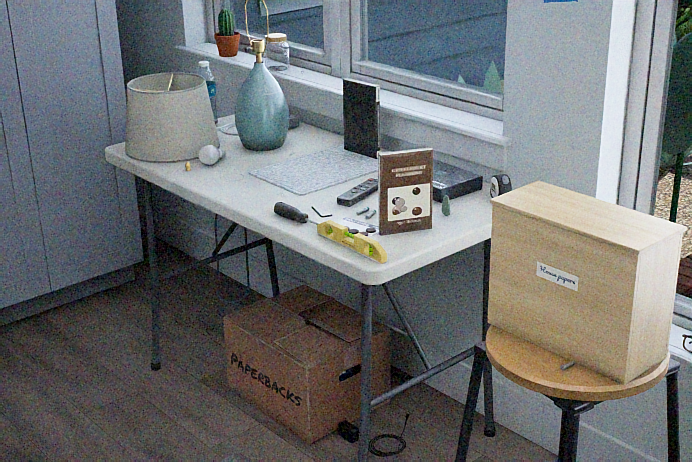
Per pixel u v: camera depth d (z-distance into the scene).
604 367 1.724
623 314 1.660
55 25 3.208
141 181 4.176
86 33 3.288
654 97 2.321
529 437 2.799
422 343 3.044
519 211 1.767
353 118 2.816
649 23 2.270
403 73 2.916
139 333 3.423
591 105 2.339
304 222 2.387
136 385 3.114
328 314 2.965
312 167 2.746
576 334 1.752
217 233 3.820
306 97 3.136
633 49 2.321
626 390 1.704
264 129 2.854
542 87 2.434
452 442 2.804
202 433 2.868
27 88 3.199
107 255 3.586
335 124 3.086
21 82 3.180
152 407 2.998
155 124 2.791
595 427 2.617
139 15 3.805
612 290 1.663
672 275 1.704
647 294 1.663
